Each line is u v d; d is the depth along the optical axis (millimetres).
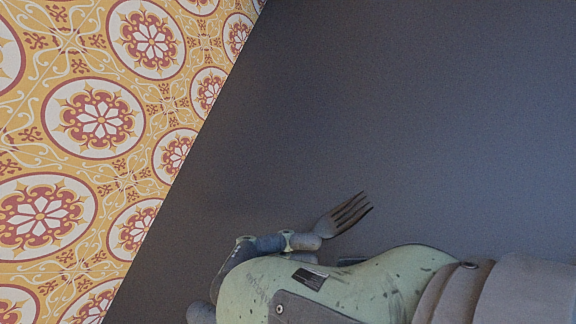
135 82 308
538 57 213
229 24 415
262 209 282
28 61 226
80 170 276
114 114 295
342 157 262
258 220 278
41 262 262
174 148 372
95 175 290
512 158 192
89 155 281
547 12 224
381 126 255
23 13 217
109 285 329
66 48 246
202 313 155
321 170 267
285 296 81
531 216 173
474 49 243
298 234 191
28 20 221
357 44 319
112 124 295
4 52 212
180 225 334
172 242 328
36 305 266
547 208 170
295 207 263
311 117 304
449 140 219
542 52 213
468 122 218
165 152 361
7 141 224
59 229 270
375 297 66
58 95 248
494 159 197
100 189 297
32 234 252
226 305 98
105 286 325
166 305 289
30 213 247
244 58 431
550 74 203
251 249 158
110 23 273
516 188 183
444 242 190
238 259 134
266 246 178
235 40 433
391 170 232
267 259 102
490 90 220
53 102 246
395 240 206
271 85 366
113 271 330
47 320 277
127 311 314
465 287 51
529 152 188
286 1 445
